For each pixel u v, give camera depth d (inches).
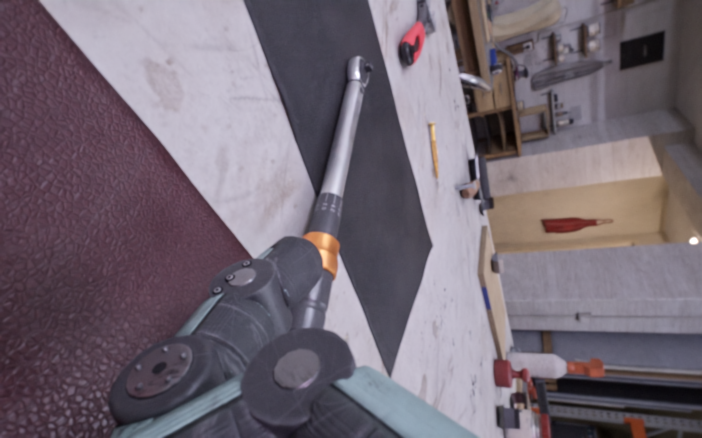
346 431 2.38
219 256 7.40
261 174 8.82
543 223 216.26
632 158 160.31
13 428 4.38
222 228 7.54
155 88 6.54
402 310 16.08
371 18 16.30
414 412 2.46
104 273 5.45
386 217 15.52
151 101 6.45
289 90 10.00
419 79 22.66
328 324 10.78
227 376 4.15
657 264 109.11
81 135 5.32
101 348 5.32
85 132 5.37
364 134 14.32
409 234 17.94
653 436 128.20
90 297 5.26
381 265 14.55
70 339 4.99
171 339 4.22
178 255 6.58
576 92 173.02
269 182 9.06
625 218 200.47
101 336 5.33
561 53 163.43
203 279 7.00
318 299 8.51
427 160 22.42
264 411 2.65
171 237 6.49
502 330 41.31
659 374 102.34
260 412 2.65
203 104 7.47
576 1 153.79
